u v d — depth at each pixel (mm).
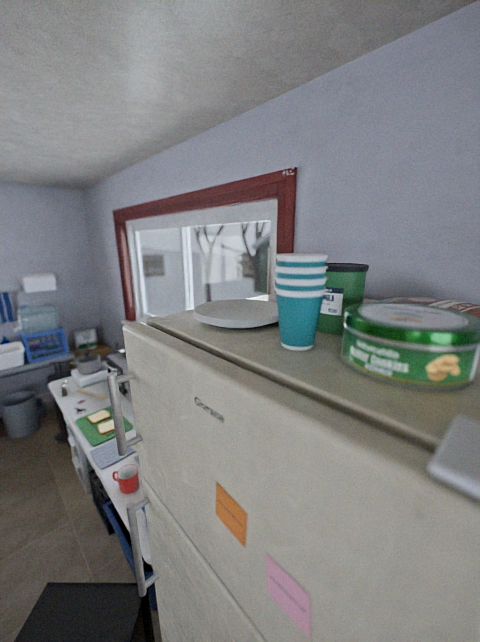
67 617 1013
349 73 951
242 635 524
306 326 481
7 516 1963
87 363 2225
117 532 1506
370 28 795
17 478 2280
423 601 249
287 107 1141
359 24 780
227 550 504
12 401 2865
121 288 2863
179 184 1787
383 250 977
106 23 768
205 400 461
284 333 502
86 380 2219
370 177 964
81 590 1091
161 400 594
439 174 826
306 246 1198
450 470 223
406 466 248
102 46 858
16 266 2933
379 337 379
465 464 229
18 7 714
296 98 1106
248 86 1086
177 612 796
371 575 285
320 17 754
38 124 1414
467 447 247
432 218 858
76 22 764
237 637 541
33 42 838
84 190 3125
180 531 663
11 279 2925
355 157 987
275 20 763
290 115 1138
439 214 844
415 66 820
